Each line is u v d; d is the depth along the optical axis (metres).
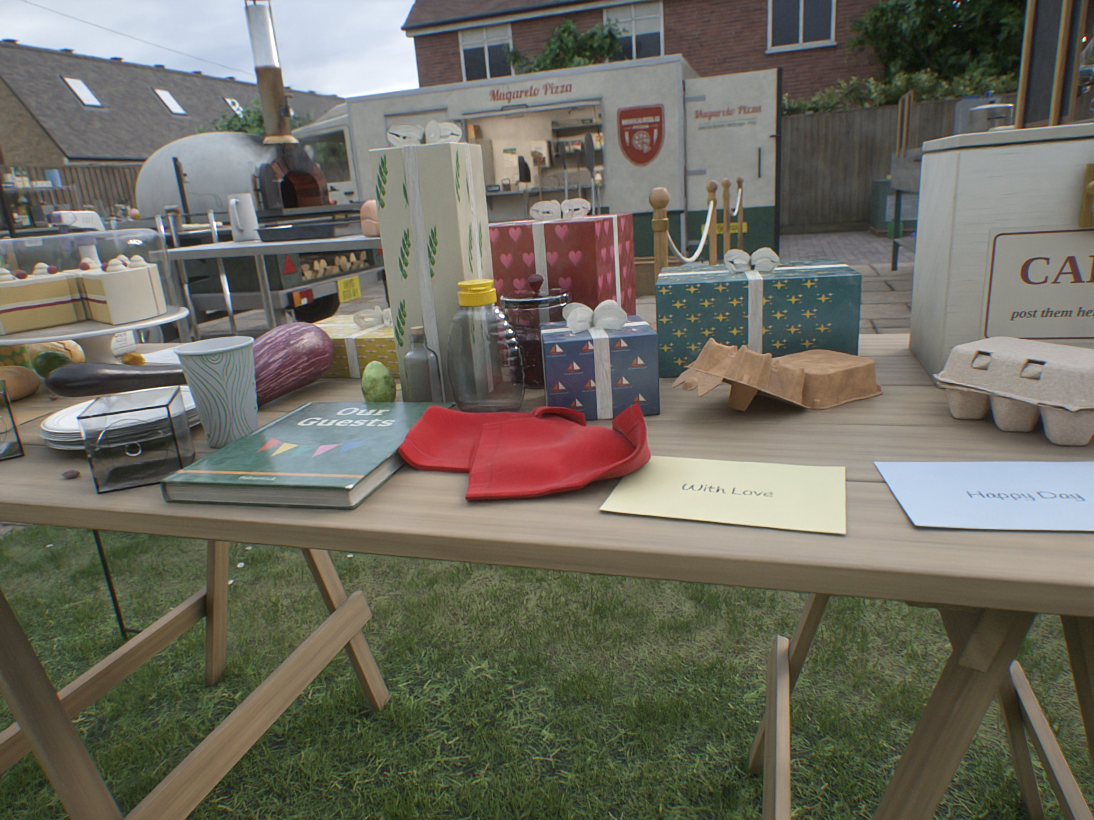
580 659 1.599
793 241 10.629
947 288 0.769
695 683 1.495
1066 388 0.602
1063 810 0.921
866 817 1.141
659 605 1.779
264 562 2.142
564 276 0.972
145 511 0.638
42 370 1.169
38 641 1.835
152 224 4.868
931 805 0.562
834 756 1.282
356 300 7.897
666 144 8.428
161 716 1.522
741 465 0.630
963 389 0.679
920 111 10.700
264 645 1.743
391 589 1.949
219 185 4.771
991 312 0.762
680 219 8.629
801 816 1.168
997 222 0.737
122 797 1.315
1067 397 0.601
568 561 0.522
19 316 1.059
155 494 0.673
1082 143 0.697
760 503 0.554
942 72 13.245
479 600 1.863
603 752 1.332
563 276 0.972
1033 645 1.529
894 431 0.685
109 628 1.850
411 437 0.700
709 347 0.766
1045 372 0.617
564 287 0.976
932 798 0.560
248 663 1.678
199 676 1.644
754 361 0.717
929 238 0.861
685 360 0.921
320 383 1.047
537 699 1.484
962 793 1.187
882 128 10.907
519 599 1.853
